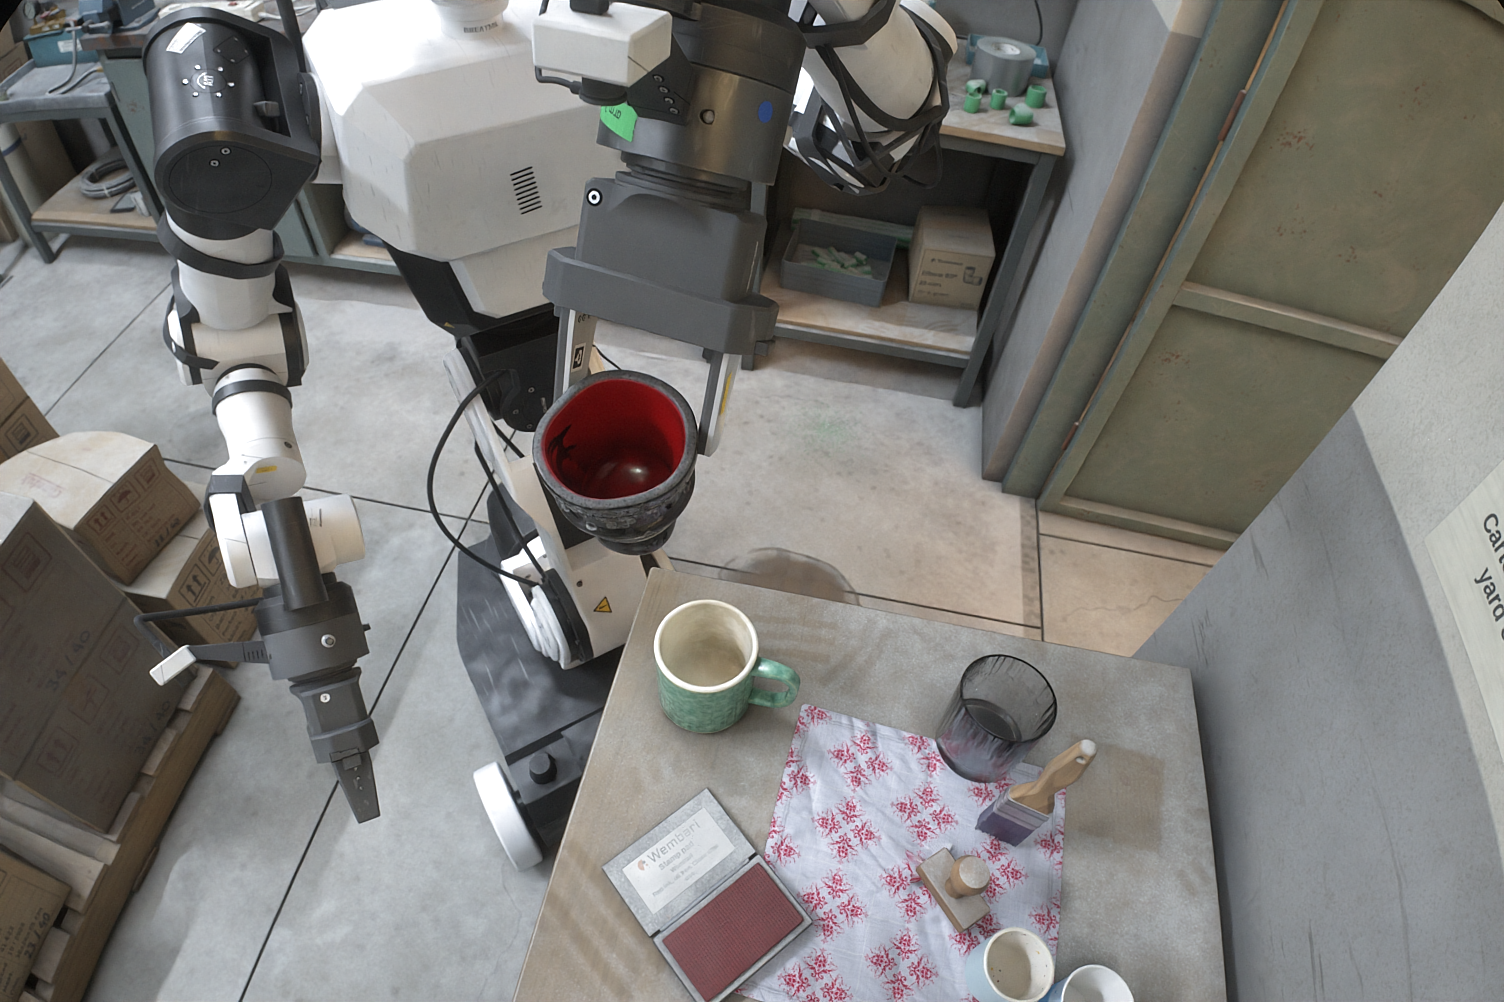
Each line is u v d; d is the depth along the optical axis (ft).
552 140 2.069
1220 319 4.994
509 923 4.477
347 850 4.642
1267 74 3.695
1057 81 6.426
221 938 4.246
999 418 6.585
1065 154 5.800
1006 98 5.531
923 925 2.048
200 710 4.781
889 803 2.247
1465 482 1.579
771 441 6.978
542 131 2.031
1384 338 4.687
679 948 1.935
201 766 4.860
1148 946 2.037
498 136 1.973
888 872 2.127
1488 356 1.546
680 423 1.361
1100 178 4.804
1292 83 3.780
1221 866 2.259
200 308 2.323
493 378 2.934
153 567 4.641
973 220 7.150
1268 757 2.151
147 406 6.770
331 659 2.195
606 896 2.045
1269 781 2.120
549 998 1.883
